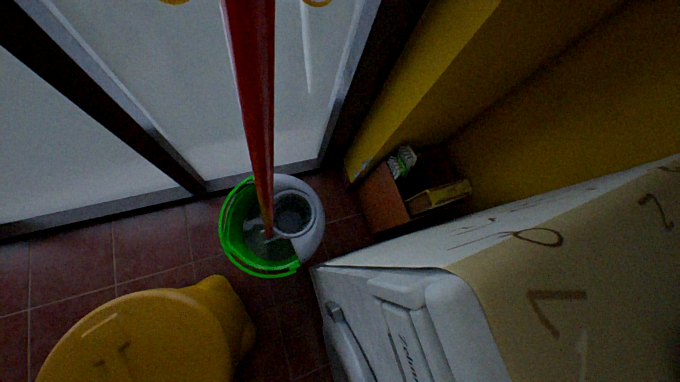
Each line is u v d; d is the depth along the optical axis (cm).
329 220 100.7
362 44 46.5
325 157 95.2
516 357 13.3
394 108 58.4
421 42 44.9
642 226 19.3
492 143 69.0
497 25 34.4
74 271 76.0
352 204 105.5
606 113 44.4
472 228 33.3
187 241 86.5
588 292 15.9
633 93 40.3
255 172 23.2
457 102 56.2
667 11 34.5
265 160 20.5
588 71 45.4
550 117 53.6
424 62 45.5
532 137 58.3
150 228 85.4
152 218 86.7
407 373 18.9
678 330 16.5
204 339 46.1
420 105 51.6
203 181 88.0
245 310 79.6
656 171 25.6
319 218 70.3
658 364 15.1
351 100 62.5
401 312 17.7
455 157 83.5
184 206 90.7
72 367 40.4
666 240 19.6
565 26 39.9
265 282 87.2
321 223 70.0
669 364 15.3
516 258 15.9
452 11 37.1
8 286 70.7
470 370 12.9
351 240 99.7
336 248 97.2
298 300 87.4
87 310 73.2
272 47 10.9
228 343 48.0
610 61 42.1
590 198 23.0
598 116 45.6
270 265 68.1
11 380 63.5
